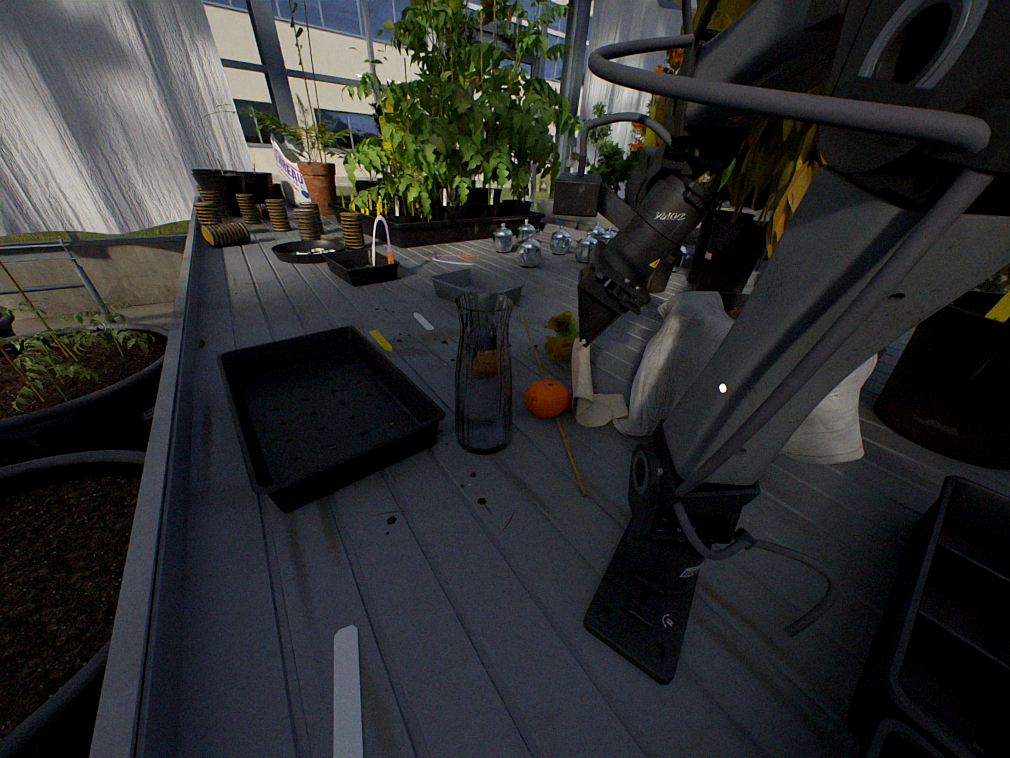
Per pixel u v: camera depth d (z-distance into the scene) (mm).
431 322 847
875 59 117
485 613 307
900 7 110
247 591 313
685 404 253
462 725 246
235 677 262
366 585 325
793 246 162
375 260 1195
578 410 509
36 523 825
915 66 113
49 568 737
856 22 125
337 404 543
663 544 299
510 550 358
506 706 258
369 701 254
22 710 555
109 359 1443
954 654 268
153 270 2667
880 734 200
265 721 243
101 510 867
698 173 354
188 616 294
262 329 762
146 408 1323
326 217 2076
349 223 1355
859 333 163
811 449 363
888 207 121
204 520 370
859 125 105
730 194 955
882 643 279
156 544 301
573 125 1800
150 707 219
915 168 115
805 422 361
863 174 133
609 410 557
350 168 1206
